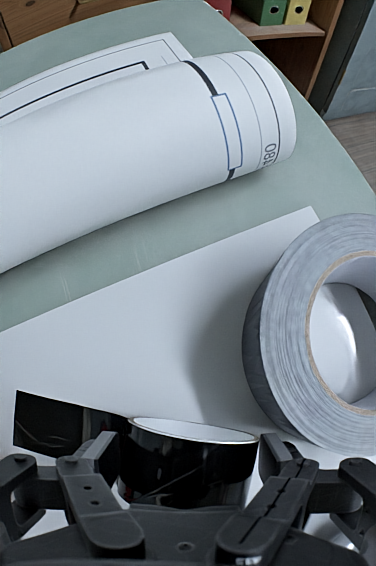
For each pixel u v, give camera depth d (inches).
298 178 9.16
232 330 7.77
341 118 48.26
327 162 9.39
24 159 5.92
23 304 7.93
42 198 6.18
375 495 2.83
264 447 5.31
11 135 6.05
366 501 2.97
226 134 6.77
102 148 6.20
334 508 3.60
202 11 11.90
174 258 8.37
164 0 12.26
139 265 8.30
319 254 6.23
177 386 7.37
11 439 6.80
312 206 8.91
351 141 46.81
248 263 8.25
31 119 6.24
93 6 19.58
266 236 8.47
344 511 3.54
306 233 6.35
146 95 6.33
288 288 6.02
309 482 3.29
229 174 7.68
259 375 6.07
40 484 3.70
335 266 6.21
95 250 8.39
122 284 8.02
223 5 25.88
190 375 7.45
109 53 10.76
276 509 2.67
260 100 6.70
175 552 2.27
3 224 6.12
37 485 3.69
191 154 6.77
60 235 6.96
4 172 5.86
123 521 2.35
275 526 2.24
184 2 12.20
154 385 7.37
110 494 2.99
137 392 7.31
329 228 6.40
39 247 6.97
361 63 34.43
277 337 5.76
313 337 7.75
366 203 9.02
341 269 6.98
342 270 7.10
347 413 5.37
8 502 3.00
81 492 2.95
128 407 7.20
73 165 6.14
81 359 7.48
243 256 8.29
